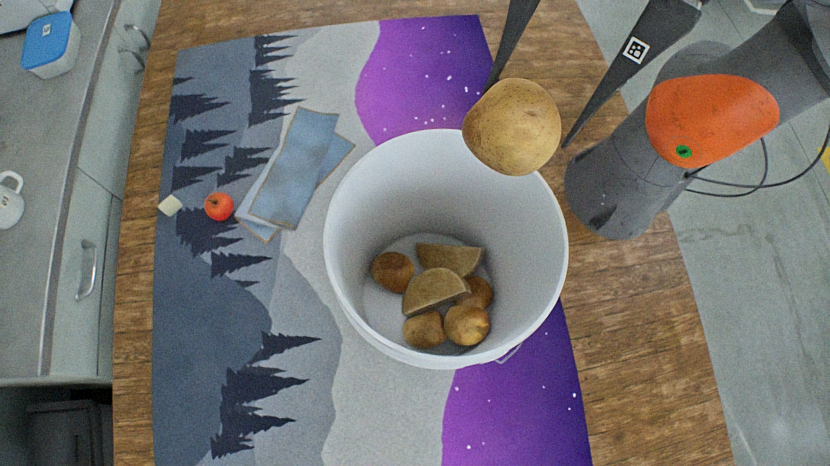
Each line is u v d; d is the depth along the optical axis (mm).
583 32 1106
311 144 935
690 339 819
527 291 619
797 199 1767
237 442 737
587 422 764
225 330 808
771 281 1617
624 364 802
